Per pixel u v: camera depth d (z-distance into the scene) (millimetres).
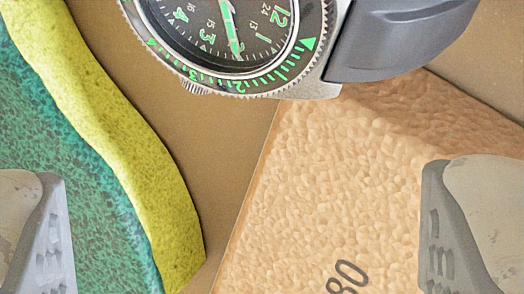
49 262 120
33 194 123
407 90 262
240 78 212
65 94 311
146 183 320
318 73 212
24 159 319
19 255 114
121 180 314
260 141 311
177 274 333
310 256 286
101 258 327
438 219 124
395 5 203
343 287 286
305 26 200
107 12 312
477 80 268
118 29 313
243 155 317
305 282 292
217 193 330
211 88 218
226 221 334
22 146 317
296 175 273
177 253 331
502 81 264
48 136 310
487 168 124
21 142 316
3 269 111
